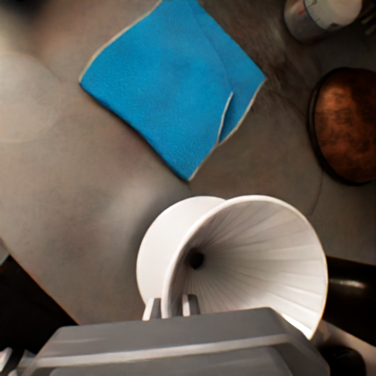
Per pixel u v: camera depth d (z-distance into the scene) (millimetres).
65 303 237
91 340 109
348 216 350
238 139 299
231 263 240
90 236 246
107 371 94
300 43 333
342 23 287
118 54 250
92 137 249
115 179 255
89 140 248
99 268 247
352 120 303
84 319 242
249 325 110
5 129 226
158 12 264
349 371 337
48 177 236
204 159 276
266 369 88
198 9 283
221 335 105
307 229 189
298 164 325
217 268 248
